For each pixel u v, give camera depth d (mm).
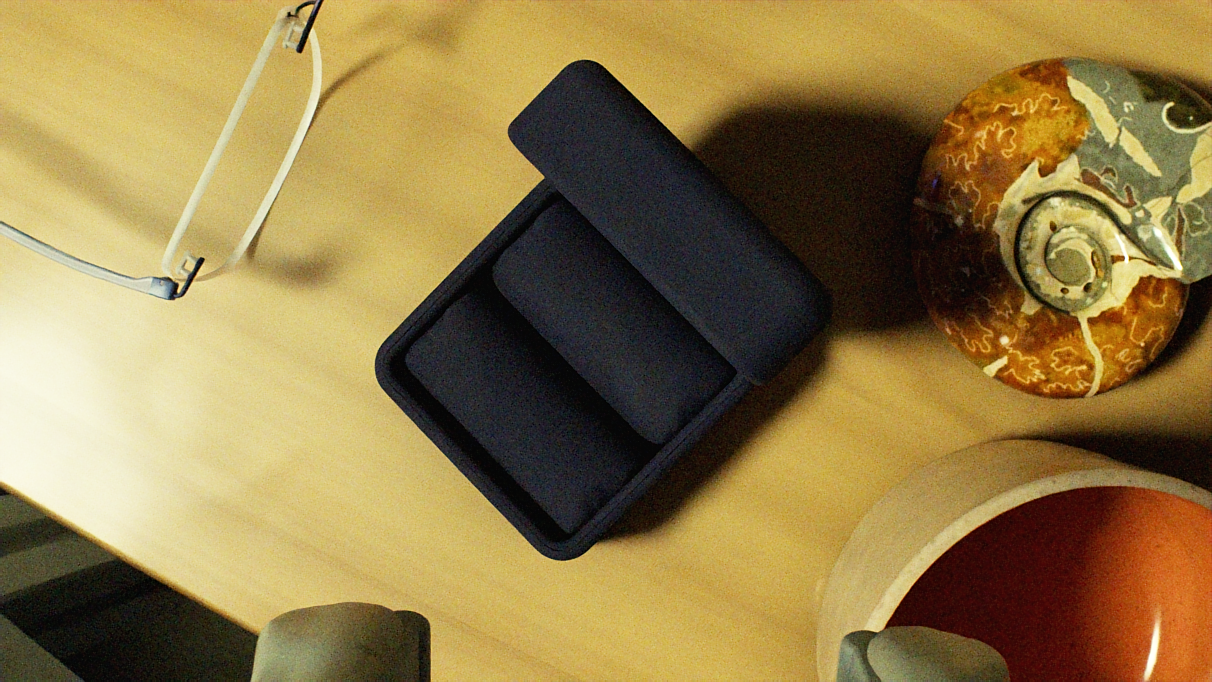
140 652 1191
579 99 205
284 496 290
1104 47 273
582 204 206
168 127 293
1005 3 275
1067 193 257
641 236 205
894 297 278
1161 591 269
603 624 284
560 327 265
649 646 283
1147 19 272
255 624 291
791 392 280
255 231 289
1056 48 274
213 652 1184
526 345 268
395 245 288
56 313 296
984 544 275
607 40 283
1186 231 244
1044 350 257
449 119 287
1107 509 271
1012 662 274
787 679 280
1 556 375
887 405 278
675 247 204
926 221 263
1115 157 248
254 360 291
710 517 281
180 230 249
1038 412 274
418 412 265
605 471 262
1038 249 259
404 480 288
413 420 266
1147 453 272
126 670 1193
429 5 287
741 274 203
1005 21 275
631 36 283
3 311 298
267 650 102
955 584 275
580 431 264
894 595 199
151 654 1190
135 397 294
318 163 290
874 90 278
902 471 277
